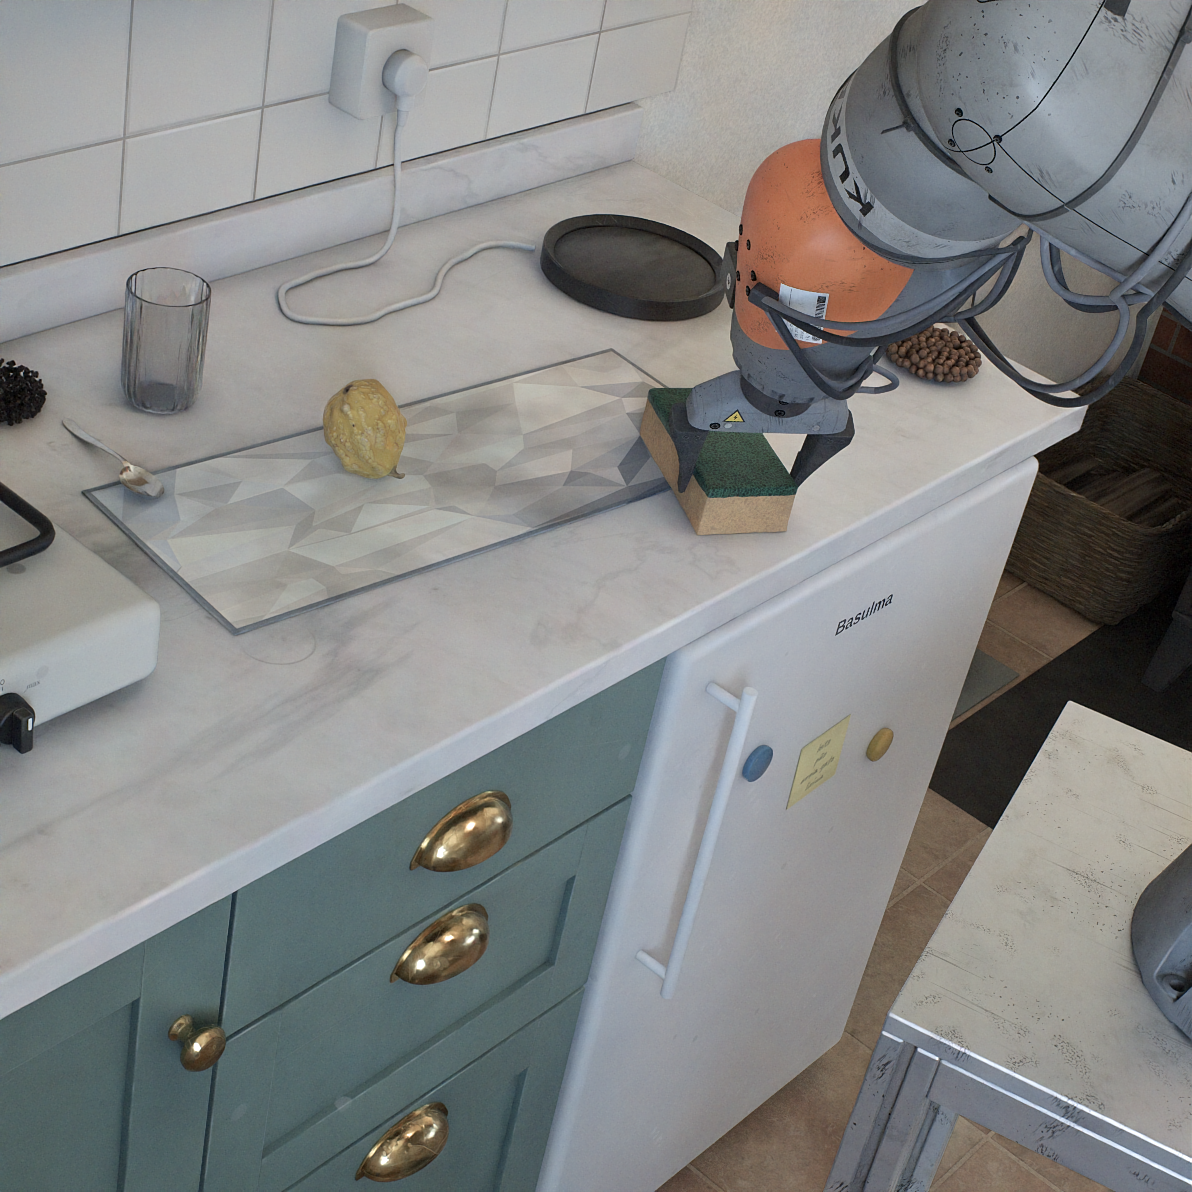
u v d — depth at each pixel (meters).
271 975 1.459
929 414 1.952
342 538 1.611
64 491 1.599
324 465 1.690
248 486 1.645
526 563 1.633
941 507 1.938
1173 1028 1.377
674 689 1.698
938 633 2.066
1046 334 3.469
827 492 1.803
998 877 1.470
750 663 1.771
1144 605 3.491
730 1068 2.240
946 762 3.043
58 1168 1.393
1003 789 3.015
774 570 1.693
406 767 1.415
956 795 2.984
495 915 1.672
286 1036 1.517
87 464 1.634
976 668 3.250
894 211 1.254
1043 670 3.281
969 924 1.424
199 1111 1.477
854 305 1.429
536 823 1.646
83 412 1.694
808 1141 2.414
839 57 2.561
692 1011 2.072
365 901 1.506
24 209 1.725
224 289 1.902
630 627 1.588
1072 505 3.353
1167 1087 1.332
